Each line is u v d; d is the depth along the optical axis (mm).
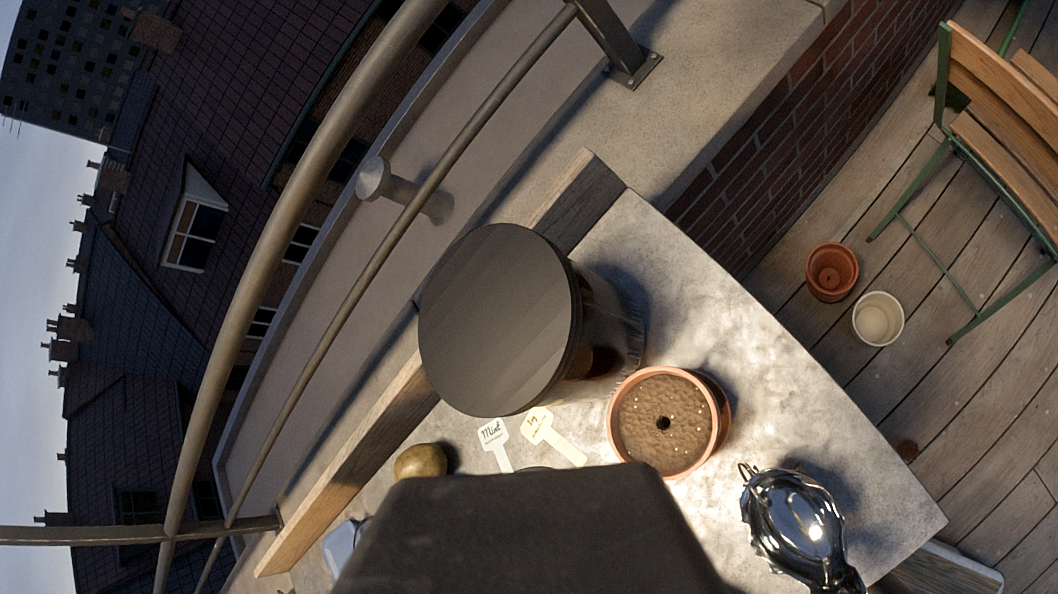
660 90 594
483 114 557
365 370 916
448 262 389
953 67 379
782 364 368
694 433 336
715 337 413
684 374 340
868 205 980
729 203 778
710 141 546
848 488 309
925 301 857
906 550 261
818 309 1046
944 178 836
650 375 369
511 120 1862
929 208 865
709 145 552
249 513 3058
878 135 965
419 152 2238
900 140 922
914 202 894
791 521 318
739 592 347
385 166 1657
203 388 610
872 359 938
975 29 729
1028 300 658
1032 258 654
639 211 484
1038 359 623
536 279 328
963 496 704
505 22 2020
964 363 767
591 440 477
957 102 766
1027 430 617
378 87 441
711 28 551
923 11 655
